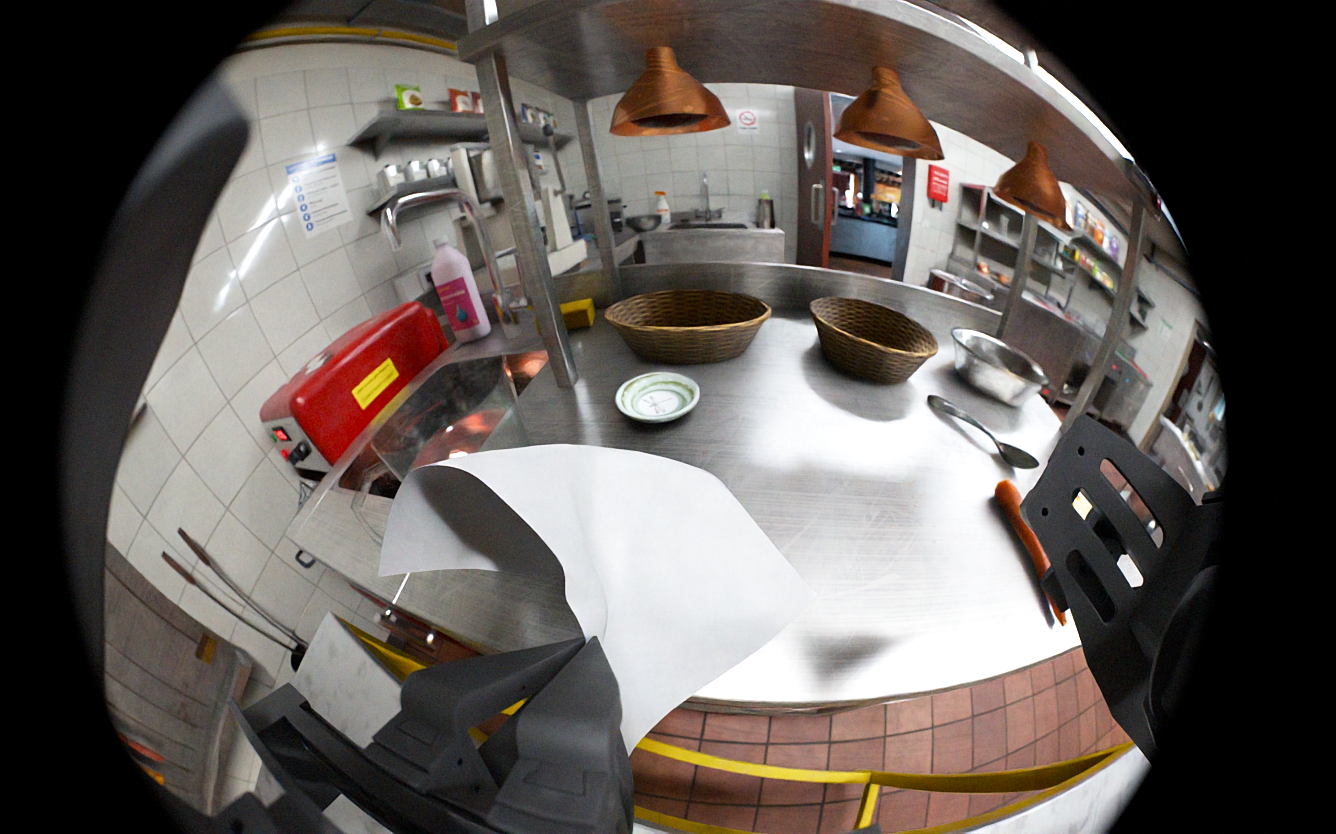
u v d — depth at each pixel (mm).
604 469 226
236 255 278
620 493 223
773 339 483
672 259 1793
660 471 241
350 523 321
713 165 1695
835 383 384
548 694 64
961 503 231
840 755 647
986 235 1082
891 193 6412
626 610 185
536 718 53
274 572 547
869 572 213
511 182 245
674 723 827
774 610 198
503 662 82
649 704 165
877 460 287
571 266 1022
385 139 526
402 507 143
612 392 421
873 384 376
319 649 181
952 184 1099
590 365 483
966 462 263
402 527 149
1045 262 852
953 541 209
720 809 612
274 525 564
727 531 224
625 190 1957
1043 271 1064
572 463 195
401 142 640
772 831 528
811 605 206
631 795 64
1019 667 114
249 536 473
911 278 1841
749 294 580
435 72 537
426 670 64
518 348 583
